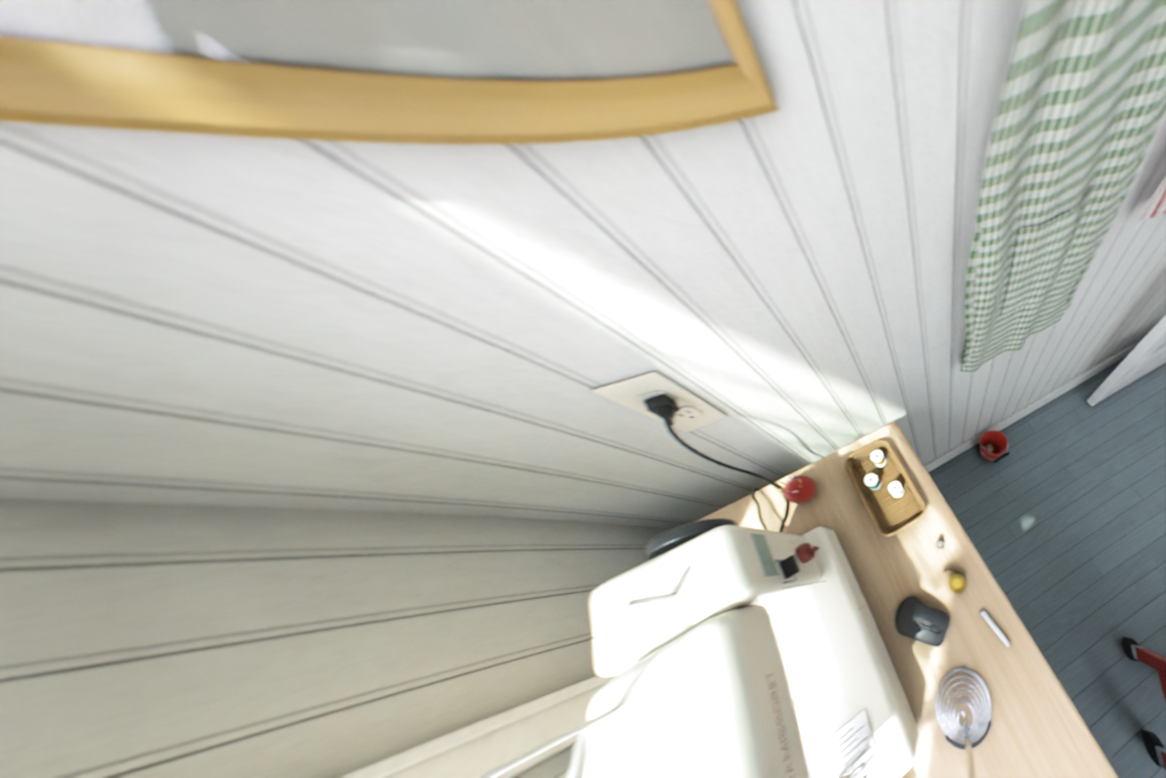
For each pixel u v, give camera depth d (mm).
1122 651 1103
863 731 391
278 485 375
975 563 530
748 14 258
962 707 455
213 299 280
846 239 385
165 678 326
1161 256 913
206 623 343
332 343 306
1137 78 414
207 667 335
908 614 474
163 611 338
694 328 381
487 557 457
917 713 454
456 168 259
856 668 415
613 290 327
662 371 405
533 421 396
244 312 286
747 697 250
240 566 363
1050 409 1498
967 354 654
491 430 390
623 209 291
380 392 337
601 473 494
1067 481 1350
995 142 354
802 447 694
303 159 248
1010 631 489
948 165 388
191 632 339
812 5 269
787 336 446
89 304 274
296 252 271
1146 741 1005
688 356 403
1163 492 1322
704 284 351
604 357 368
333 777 341
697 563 294
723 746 233
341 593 382
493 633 426
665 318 361
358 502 410
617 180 280
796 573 349
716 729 236
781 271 376
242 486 368
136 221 255
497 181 266
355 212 263
